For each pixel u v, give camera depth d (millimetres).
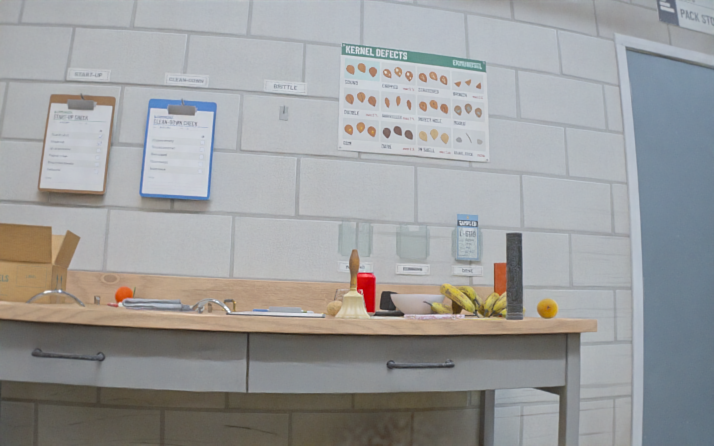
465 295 1430
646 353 1985
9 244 1221
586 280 1970
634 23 2200
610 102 2107
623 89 2114
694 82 2229
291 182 1802
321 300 1749
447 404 1800
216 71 1802
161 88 1758
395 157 1885
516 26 2065
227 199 1751
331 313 1316
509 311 1286
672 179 2123
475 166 1941
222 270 1717
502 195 1948
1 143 1623
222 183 1755
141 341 1108
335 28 1911
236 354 1145
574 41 2113
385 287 1797
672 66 2213
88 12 1740
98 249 1646
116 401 1593
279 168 1800
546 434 1856
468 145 1943
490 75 2008
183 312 1227
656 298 2027
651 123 2140
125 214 1679
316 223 1799
